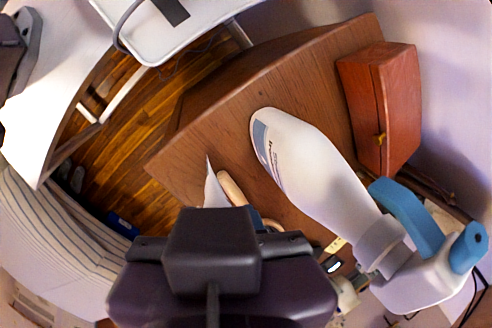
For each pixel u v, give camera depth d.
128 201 1.146
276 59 0.196
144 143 1.005
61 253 0.534
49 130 0.254
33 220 0.441
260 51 0.438
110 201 1.100
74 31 0.185
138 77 0.715
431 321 0.781
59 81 0.221
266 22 0.535
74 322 1.215
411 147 0.226
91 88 0.746
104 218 1.144
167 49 0.155
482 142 0.110
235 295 0.054
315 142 0.127
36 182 0.282
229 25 0.774
